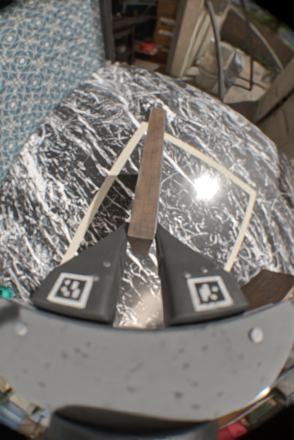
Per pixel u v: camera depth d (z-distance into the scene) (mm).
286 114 674
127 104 384
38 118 351
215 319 50
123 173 357
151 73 410
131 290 326
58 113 379
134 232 120
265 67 1802
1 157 301
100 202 348
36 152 361
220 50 667
